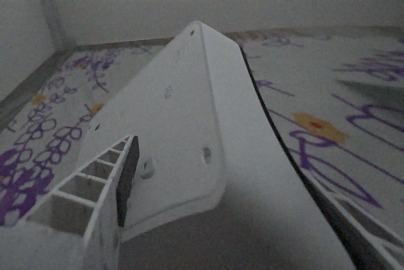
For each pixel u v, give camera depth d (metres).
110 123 0.171
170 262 0.094
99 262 0.068
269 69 0.515
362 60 0.519
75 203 0.073
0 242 0.063
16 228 0.064
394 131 0.390
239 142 0.080
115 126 0.160
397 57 0.528
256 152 0.081
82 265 0.058
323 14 0.653
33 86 0.676
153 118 0.120
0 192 0.390
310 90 0.448
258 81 0.484
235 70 0.110
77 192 0.084
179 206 0.082
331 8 0.646
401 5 0.623
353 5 0.636
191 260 0.088
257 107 0.098
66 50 0.888
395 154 0.364
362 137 0.377
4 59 0.670
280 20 0.682
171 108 0.110
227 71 0.106
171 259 0.093
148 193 0.097
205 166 0.078
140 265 0.103
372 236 0.078
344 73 0.486
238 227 0.072
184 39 0.135
